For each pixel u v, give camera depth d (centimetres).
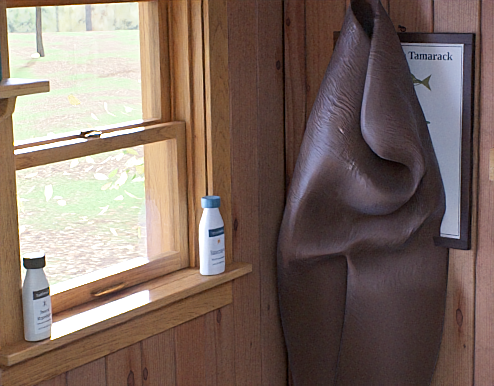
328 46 260.6
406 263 250.6
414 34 245.5
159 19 242.9
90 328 212.2
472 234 247.1
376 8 244.8
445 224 249.3
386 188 241.3
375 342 253.4
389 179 244.7
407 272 249.3
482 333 249.6
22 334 203.9
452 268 251.3
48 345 203.3
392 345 250.7
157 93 246.1
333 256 252.9
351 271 250.1
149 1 239.8
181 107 248.0
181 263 250.6
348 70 243.6
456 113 243.6
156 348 238.7
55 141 220.5
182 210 249.1
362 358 256.6
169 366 243.0
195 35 242.5
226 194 251.7
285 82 269.1
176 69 247.0
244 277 263.4
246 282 264.2
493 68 238.1
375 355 254.1
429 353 251.5
